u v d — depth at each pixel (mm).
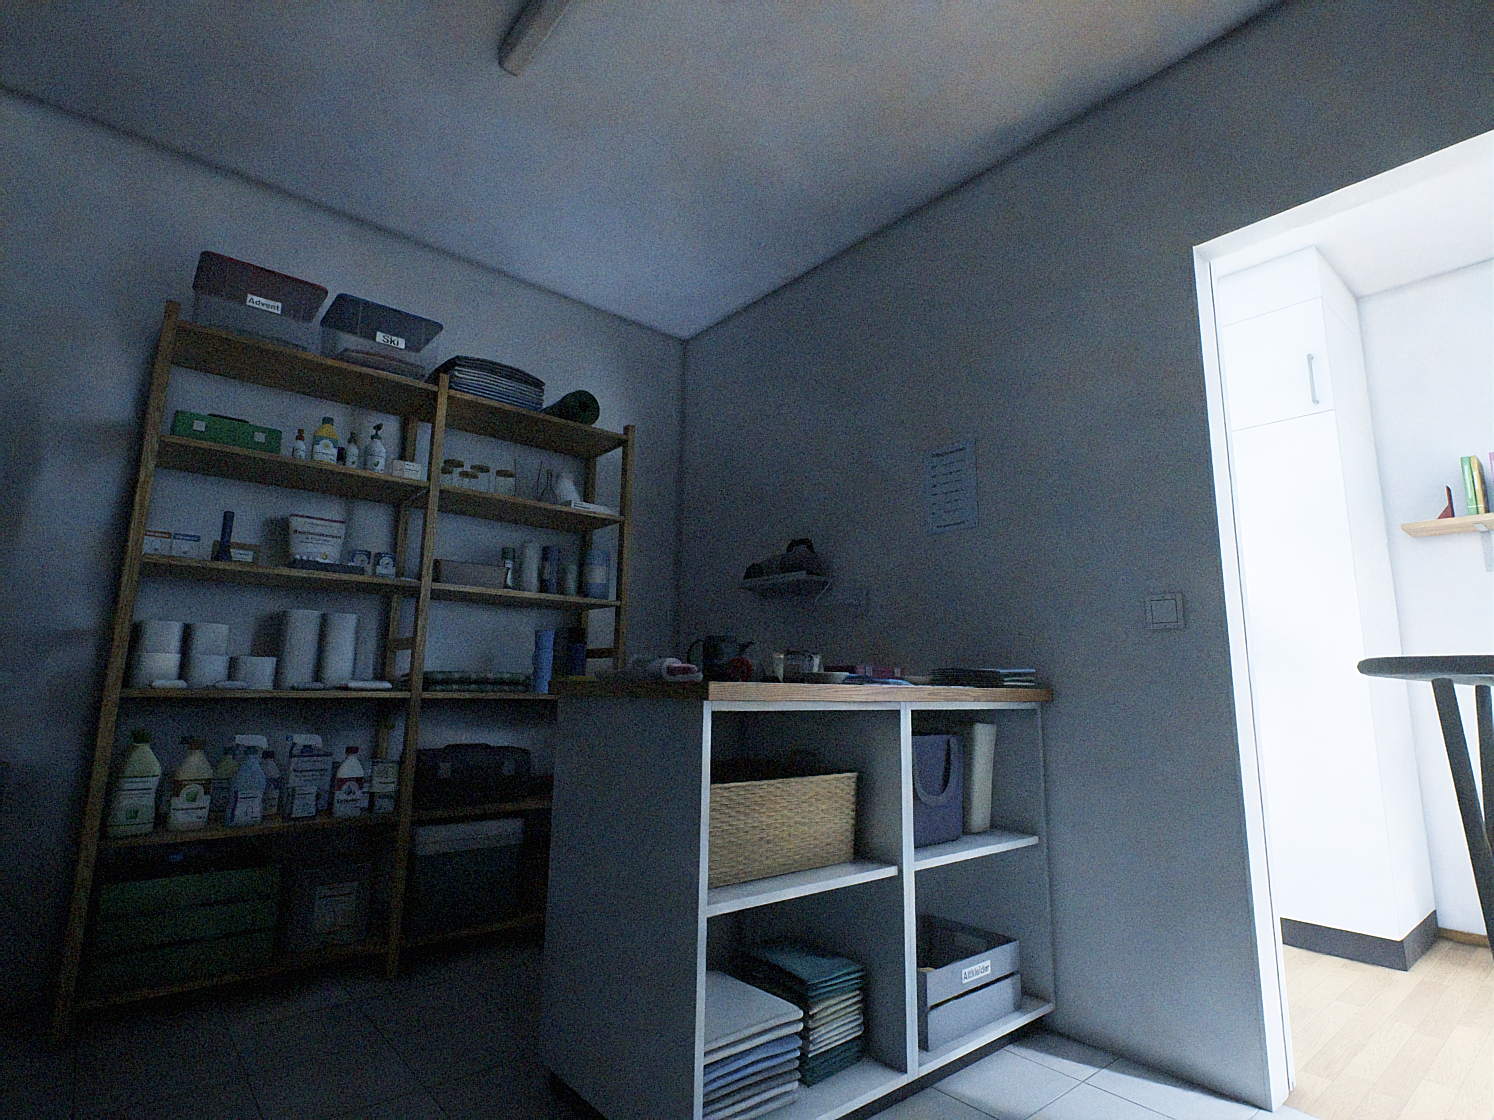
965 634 2387
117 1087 1675
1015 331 2383
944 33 2020
